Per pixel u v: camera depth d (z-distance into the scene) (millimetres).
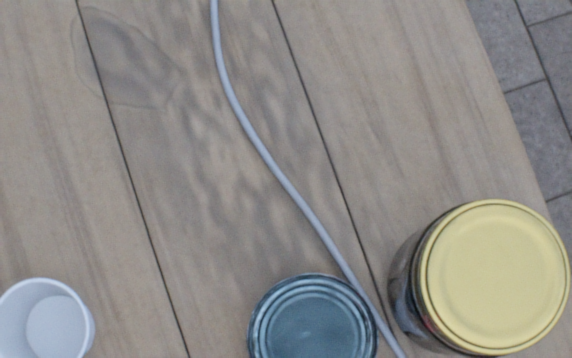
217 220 622
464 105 642
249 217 623
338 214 625
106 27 645
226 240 620
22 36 642
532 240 483
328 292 586
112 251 616
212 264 617
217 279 615
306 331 582
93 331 596
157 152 630
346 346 580
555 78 1568
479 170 633
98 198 623
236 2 651
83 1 648
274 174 624
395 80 644
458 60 648
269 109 637
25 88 635
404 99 641
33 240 616
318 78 642
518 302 477
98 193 623
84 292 611
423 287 479
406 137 636
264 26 648
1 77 636
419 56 647
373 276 619
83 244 617
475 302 476
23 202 621
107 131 631
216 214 623
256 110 637
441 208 628
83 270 613
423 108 640
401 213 627
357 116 638
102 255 616
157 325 608
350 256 620
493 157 635
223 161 630
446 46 649
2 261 613
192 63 642
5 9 646
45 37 643
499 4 1590
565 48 1579
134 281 613
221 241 620
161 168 628
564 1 1595
